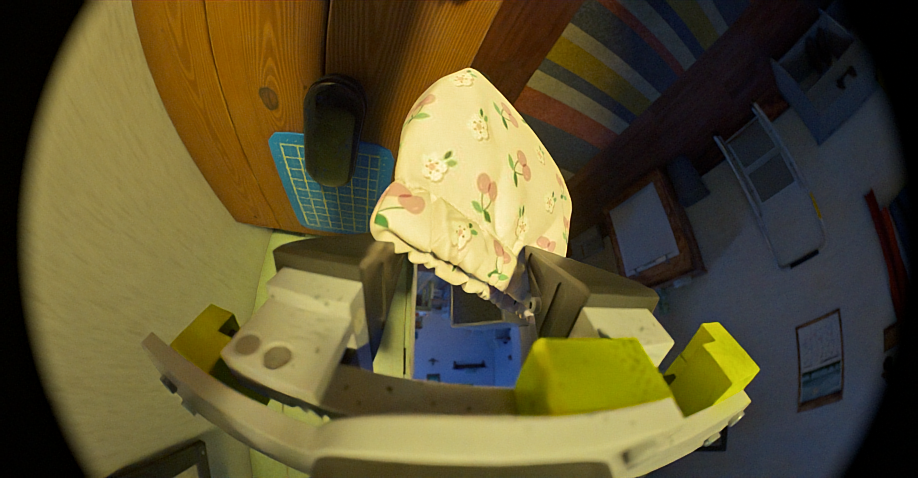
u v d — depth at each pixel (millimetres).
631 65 799
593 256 2235
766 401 497
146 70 79
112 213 86
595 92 972
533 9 655
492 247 97
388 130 264
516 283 105
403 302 735
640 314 54
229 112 195
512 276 101
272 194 354
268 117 217
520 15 684
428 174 91
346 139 233
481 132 99
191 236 269
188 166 232
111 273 85
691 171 1170
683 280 1188
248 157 267
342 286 50
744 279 884
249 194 344
